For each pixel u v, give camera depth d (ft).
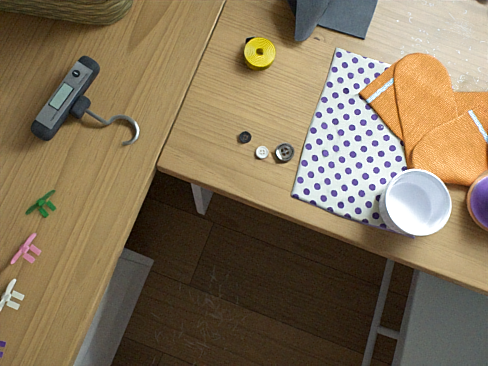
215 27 2.477
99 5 2.248
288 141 2.360
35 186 2.279
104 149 2.326
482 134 2.371
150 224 4.713
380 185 2.324
